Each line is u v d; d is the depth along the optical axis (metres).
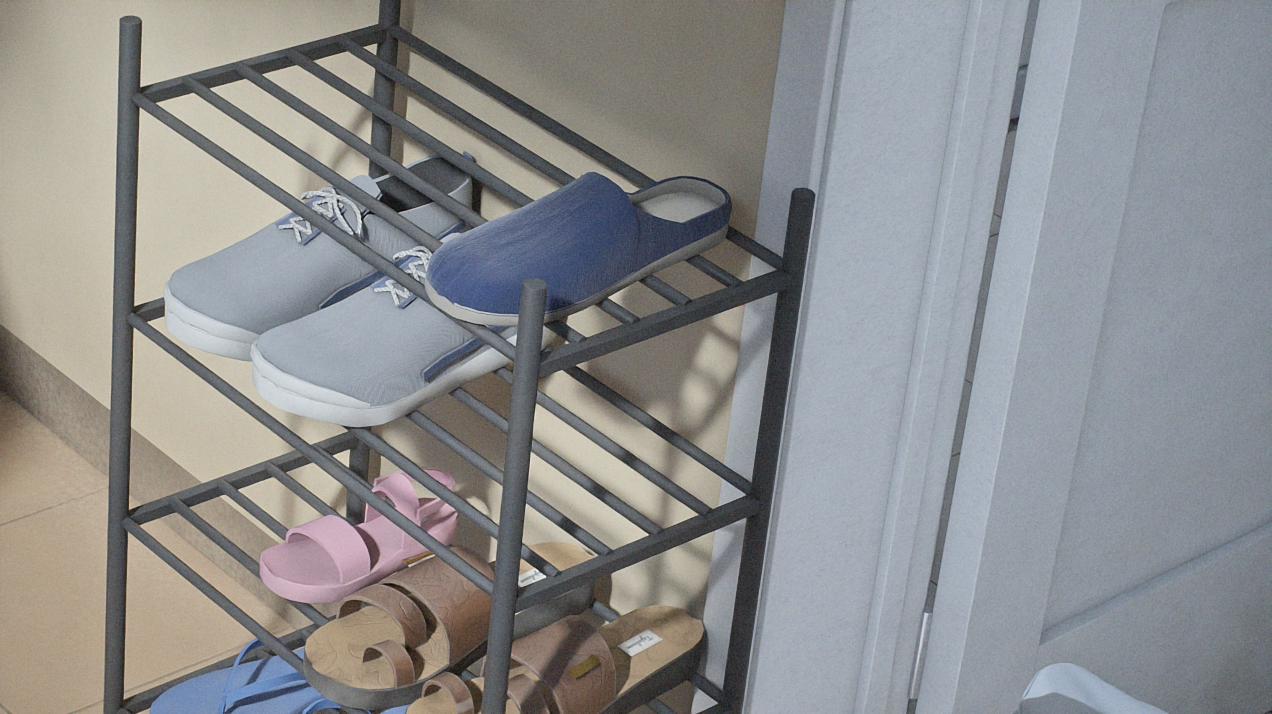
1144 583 2.981
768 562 2.634
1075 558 2.881
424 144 2.594
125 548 2.826
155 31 3.108
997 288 2.647
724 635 2.683
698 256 2.464
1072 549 2.871
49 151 3.319
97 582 3.244
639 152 2.617
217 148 2.540
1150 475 2.905
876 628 2.755
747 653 2.637
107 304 3.315
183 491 2.859
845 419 2.610
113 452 2.774
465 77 2.701
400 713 2.915
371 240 2.706
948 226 2.568
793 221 2.442
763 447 2.540
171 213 3.175
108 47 3.180
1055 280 2.641
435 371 2.612
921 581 2.789
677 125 2.573
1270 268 2.887
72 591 3.226
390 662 2.593
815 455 2.604
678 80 2.557
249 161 3.047
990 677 2.845
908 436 2.661
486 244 2.362
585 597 2.743
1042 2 2.527
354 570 2.727
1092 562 2.904
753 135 2.509
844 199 2.483
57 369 3.429
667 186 2.500
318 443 2.946
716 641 2.693
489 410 2.631
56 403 3.450
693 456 2.609
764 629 2.663
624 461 2.594
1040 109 2.558
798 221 2.440
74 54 3.231
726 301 2.423
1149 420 2.862
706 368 2.627
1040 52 2.542
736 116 2.517
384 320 2.596
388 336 2.585
